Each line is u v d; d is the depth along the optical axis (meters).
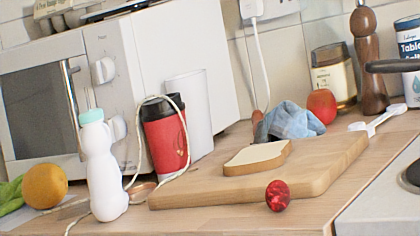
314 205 0.982
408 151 1.085
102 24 1.354
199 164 1.286
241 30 1.652
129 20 1.346
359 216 0.890
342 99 1.430
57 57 1.446
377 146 1.164
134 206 1.233
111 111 1.385
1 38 1.687
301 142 1.230
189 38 1.486
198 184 1.160
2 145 1.612
